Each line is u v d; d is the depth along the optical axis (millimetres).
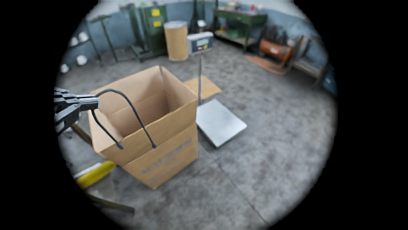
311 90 1795
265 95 1719
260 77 2042
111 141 618
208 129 1239
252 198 880
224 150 1174
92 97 217
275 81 1960
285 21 2129
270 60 2503
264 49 2452
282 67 2299
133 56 2764
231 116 1350
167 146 696
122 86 749
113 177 997
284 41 2189
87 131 1336
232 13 2477
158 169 788
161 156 716
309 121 1373
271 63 2407
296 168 1010
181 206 861
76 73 2376
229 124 1277
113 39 3001
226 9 2616
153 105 977
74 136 1280
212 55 2666
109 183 758
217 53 2738
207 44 1022
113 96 743
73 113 166
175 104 913
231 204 861
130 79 759
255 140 1237
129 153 519
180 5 3402
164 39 2493
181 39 2243
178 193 926
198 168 1064
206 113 1388
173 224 774
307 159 1055
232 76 2069
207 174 1027
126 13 2805
